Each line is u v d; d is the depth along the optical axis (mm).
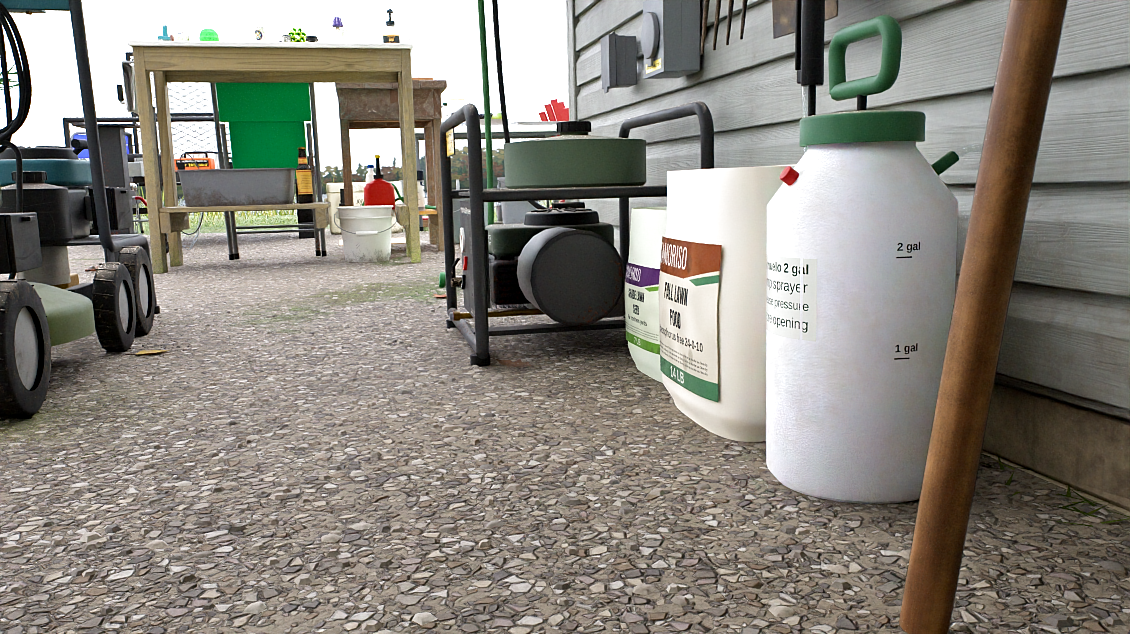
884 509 919
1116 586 742
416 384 1555
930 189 906
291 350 1919
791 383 955
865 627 682
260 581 790
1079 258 916
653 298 1485
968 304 630
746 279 1116
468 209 1718
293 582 786
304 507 970
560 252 1674
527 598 742
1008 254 620
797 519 898
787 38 1493
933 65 1126
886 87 915
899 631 675
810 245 918
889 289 896
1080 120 907
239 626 711
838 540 844
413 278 3359
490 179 2694
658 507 940
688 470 1054
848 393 917
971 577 762
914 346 907
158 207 3824
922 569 652
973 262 628
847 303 905
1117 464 904
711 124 1689
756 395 1134
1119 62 858
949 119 1108
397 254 4582
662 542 849
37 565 842
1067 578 758
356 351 1886
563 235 1676
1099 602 715
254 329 2204
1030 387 1010
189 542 884
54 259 2266
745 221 1113
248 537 891
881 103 1238
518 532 883
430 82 4549
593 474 1051
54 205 2073
